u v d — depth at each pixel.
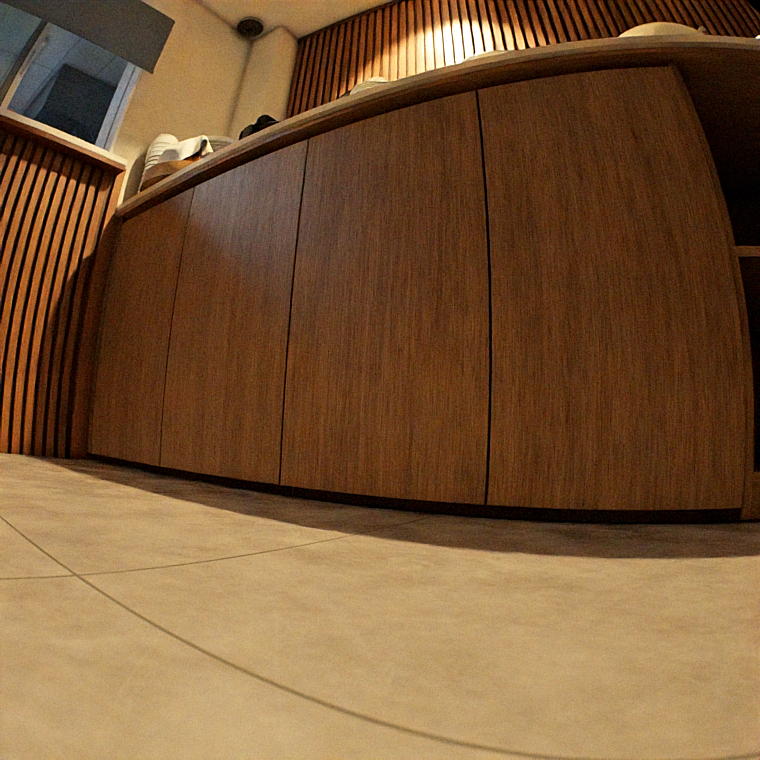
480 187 0.815
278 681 0.186
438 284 0.838
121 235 1.492
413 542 0.551
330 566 0.418
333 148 1.015
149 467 1.250
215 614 0.265
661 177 0.636
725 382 0.563
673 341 0.616
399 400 0.850
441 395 0.810
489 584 0.365
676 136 0.619
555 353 0.716
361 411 0.888
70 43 1.941
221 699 0.161
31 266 1.257
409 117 0.917
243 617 0.266
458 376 0.798
